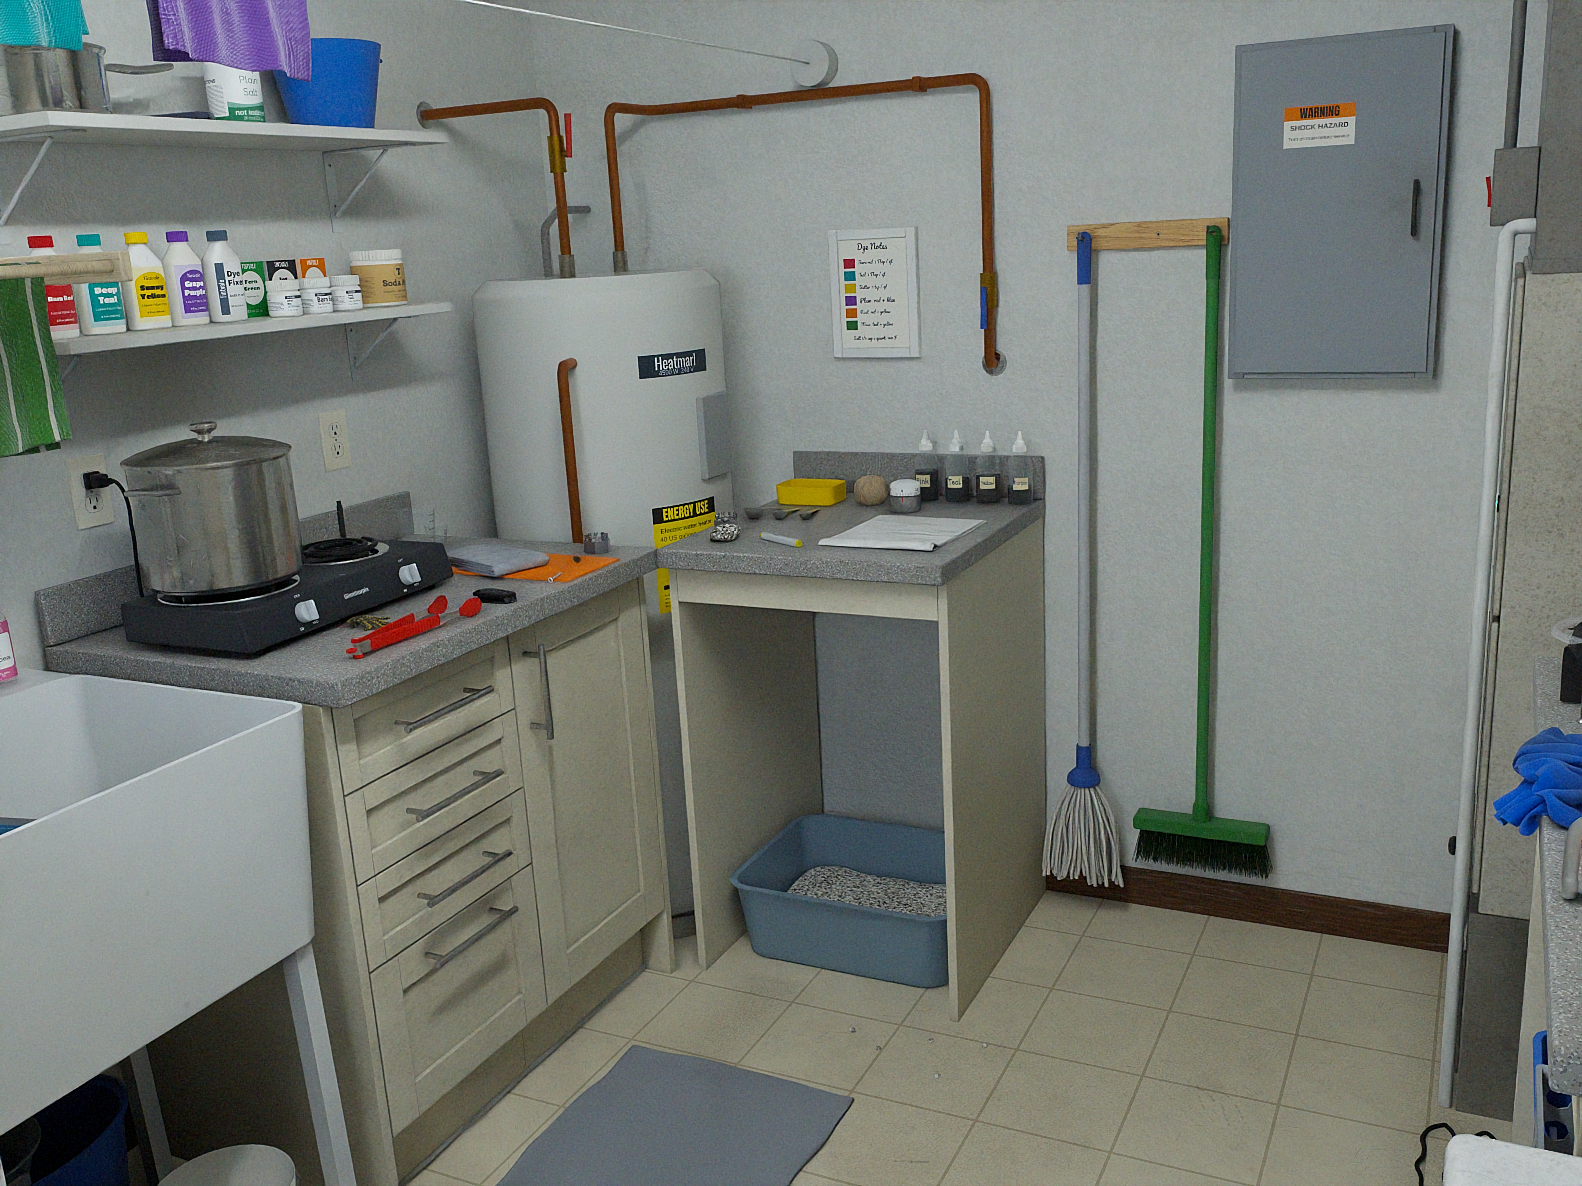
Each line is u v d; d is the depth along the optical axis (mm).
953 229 2919
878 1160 2300
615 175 3000
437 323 3015
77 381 2260
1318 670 2817
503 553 2569
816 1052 2611
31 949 1580
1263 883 2977
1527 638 2117
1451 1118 2327
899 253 2967
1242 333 2672
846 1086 2503
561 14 3191
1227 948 2898
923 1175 2258
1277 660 2848
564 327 2746
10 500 2171
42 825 1573
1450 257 2534
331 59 2445
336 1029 2139
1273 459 2754
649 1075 2557
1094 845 2985
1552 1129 1844
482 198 3120
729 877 2987
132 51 2311
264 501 2123
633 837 2763
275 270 2541
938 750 3237
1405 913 2850
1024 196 2838
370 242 2822
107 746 2125
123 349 2332
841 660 3290
